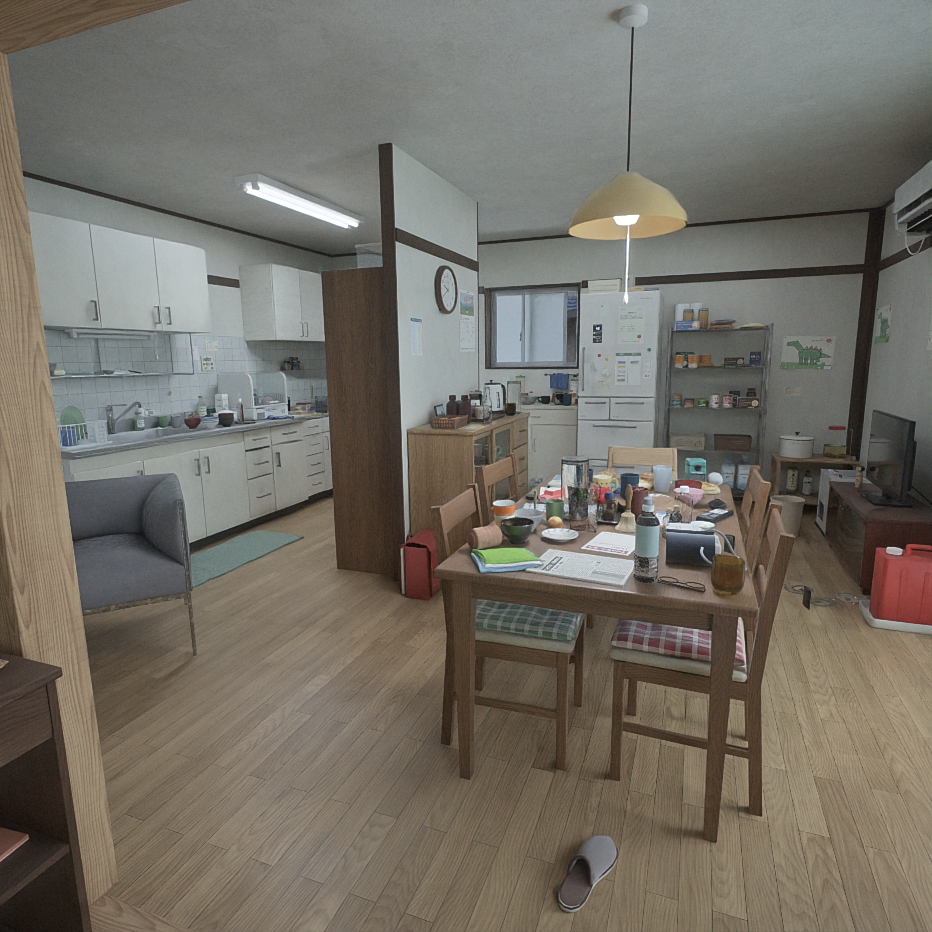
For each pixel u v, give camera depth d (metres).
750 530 2.253
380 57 2.235
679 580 1.614
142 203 4.238
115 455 3.536
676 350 5.368
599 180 3.838
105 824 1.483
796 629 2.866
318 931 1.385
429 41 2.127
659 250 5.278
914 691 2.330
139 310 3.868
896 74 2.428
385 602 3.250
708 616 1.531
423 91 2.524
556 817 1.717
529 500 2.537
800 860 1.561
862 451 4.852
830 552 3.965
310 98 2.577
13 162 1.208
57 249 3.357
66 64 2.255
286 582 3.562
